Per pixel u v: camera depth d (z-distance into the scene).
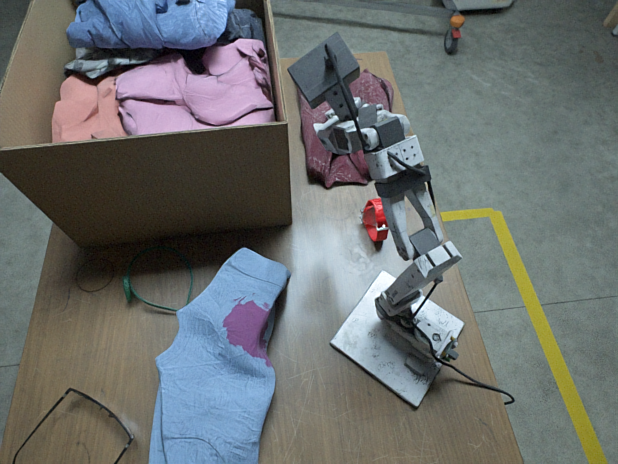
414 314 0.573
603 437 1.267
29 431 0.590
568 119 1.960
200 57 0.768
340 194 0.806
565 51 2.220
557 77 2.112
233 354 0.589
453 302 0.693
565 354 1.396
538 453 1.244
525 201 1.716
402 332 0.598
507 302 1.489
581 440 1.262
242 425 0.548
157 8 0.679
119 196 0.621
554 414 1.300
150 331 0.665
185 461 0.551
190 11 0.682
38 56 0.666
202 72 0.746
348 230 0.764
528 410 1.305
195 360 0.614
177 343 0.618
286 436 0.589
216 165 0.590
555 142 1.885
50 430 0.591
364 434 0.591
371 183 0.820
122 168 0.569
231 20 0.803
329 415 0.603
